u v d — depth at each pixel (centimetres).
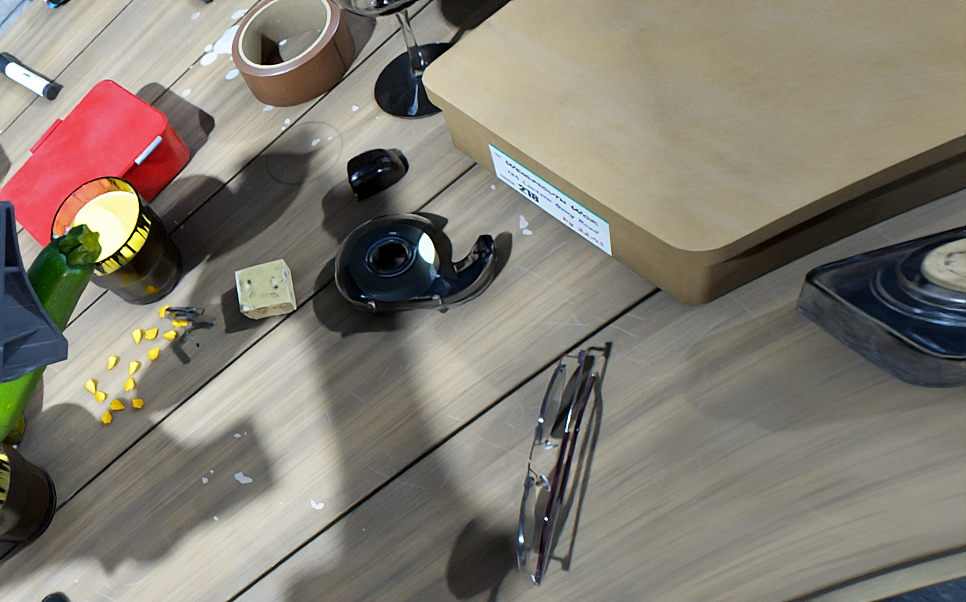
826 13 44.7
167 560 60.9
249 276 64.3
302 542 56.0
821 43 44.2
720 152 44.1
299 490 57.5
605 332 51.1
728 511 45.3
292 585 55.3
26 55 96.0
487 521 50.5
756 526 44.7
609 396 49.7
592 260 53.1
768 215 42.0
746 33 45.9
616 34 49.3
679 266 46.1
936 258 40.7
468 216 58.5
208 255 69.6
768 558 44.1
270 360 62.5
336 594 53.6
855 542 43.2
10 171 89.3
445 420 54.0
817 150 42.3
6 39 99.6
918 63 42.3
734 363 47.5
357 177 62.0
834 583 43.1
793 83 43.9
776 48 45.0
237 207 69.9
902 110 41.7
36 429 72.8
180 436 64.3
